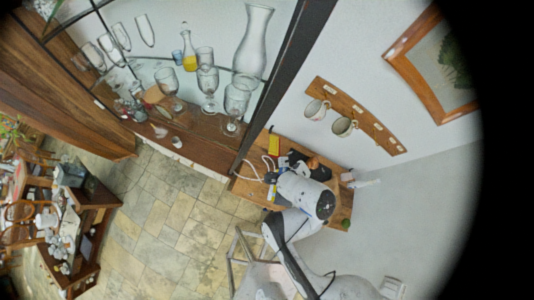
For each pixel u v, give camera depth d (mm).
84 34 347
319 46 216
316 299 89
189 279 947
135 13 259
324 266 476
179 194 1305
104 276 786
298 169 327
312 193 211
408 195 202
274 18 207
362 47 142
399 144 232
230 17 246
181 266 1005
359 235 384
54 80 313
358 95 255
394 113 193
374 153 379
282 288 395
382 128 255
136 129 688
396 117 194
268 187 572
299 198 238
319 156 636
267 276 453
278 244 211
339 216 504
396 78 126
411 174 212
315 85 319
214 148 656
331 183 520
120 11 242
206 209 1261
